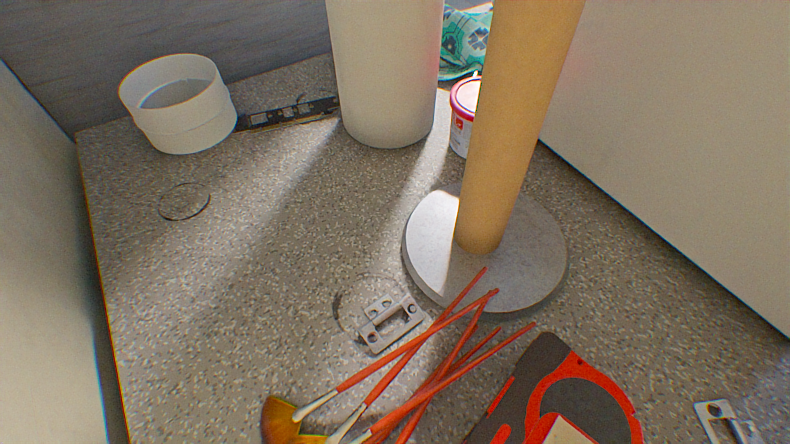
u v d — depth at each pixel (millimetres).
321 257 353
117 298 329
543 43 189
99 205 391
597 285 334
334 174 415
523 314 312
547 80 207
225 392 283
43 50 422
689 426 269
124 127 463
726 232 297
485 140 246
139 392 284
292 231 370
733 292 312
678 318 316
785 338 306
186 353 301
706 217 305
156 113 389
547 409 233
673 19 267
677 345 303
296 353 300
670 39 274
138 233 370
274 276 341
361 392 283
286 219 379
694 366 293
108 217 381
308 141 447
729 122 264
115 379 328
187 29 481
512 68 203
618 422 228
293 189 402
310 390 284
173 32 475
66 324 298
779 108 239
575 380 243
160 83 457
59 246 344
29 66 425
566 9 178
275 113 475
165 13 458
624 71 312
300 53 579
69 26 420
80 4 413
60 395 254
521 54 195
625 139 336
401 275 341
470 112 378
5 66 414
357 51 351
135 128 462
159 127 404
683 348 301
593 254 353
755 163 262
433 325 285
